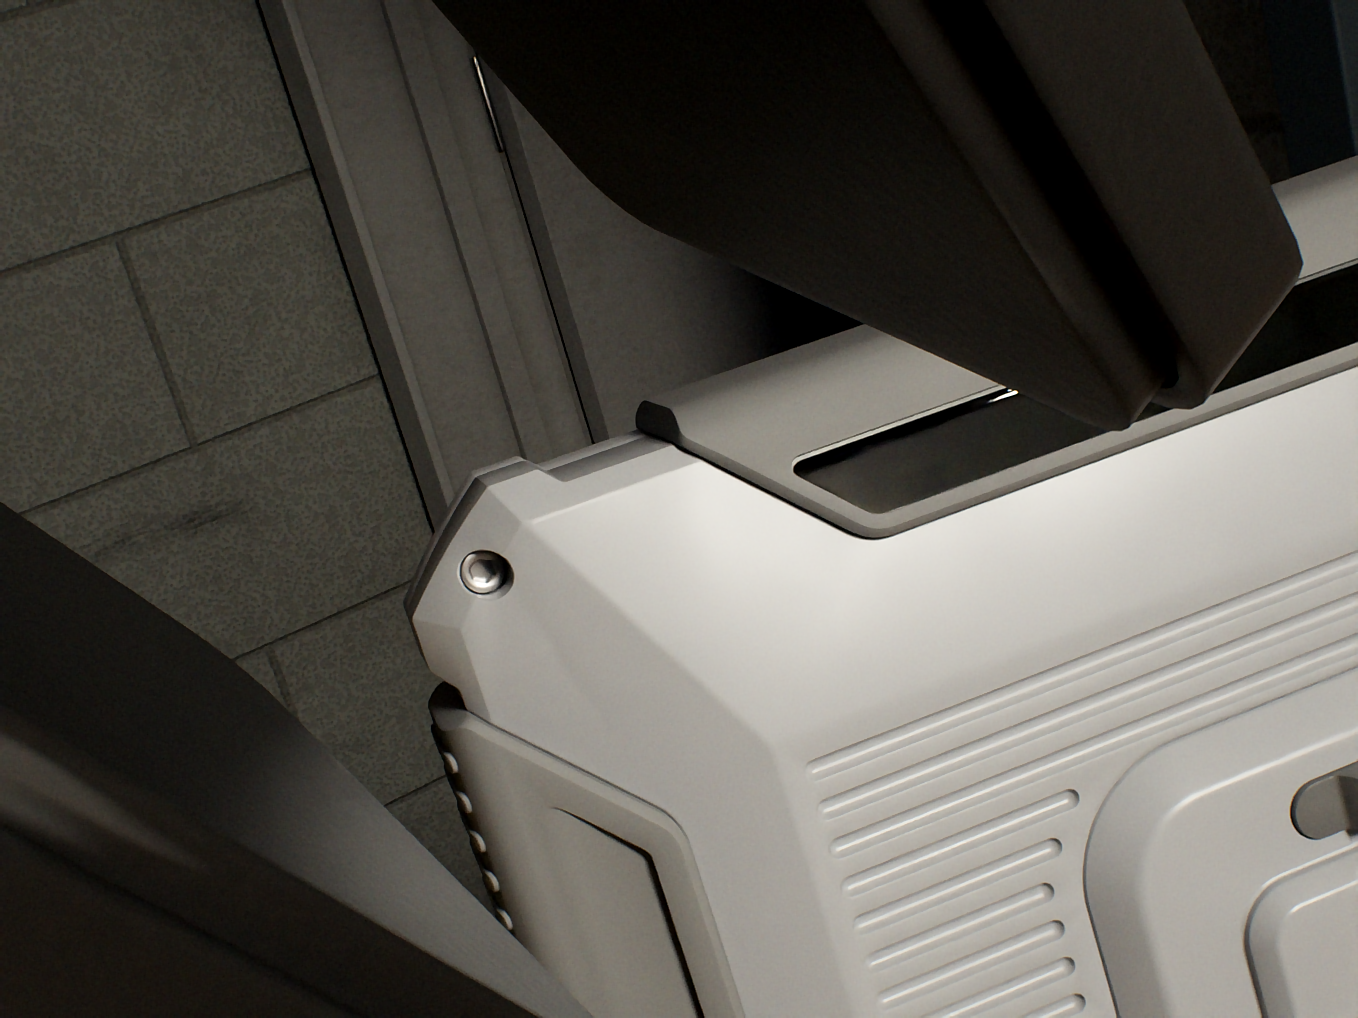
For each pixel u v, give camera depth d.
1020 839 0.181
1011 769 0.180
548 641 0.174
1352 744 0.184
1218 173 0.053
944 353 0.065
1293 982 0.182
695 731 0.174
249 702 0.068
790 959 0.179
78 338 1.709
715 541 0.174
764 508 0.175
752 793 0.175
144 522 1.761
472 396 1.816
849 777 0.176
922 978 0.181
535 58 0.068
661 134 0.066
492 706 0.176
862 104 0.050
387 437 1.867
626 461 0.175
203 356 1.767
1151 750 0.183
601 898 0.177
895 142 0.051
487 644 0.175
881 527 0.175
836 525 0.177
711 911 0.178
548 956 0.179
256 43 1.751
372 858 0.056
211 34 1.730
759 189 0.063
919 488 0.176
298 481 1.828
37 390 1.697
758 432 0.174
